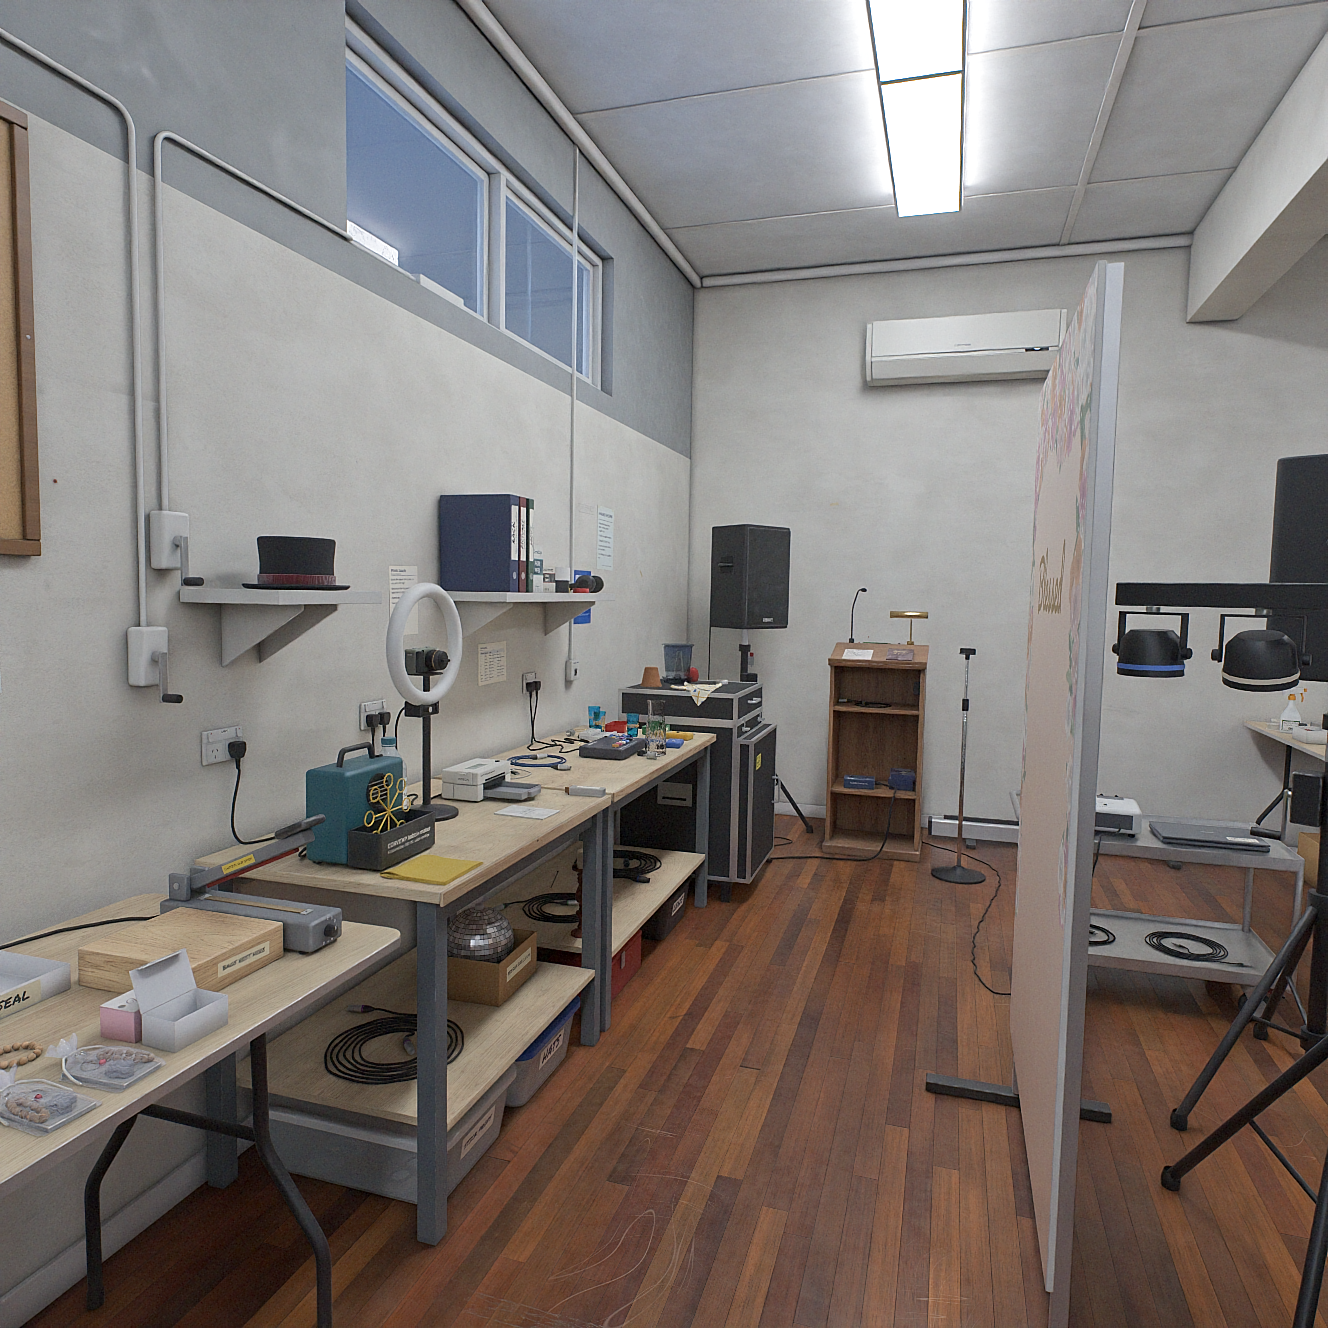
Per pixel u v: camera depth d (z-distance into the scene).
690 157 4.008
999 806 5.238
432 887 1.842
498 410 3.271
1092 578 1.451
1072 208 4.440
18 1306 1.652
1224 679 1.790
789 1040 2.775
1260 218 3.651
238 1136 1.555
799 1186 2.092
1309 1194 1.762
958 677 5.261
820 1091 2.494
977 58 3.219
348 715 2.519
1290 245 3.735
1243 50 3.157
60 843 1.711
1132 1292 1.790
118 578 1.807
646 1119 2.347
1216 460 4.798
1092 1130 2.334
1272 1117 2.408
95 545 1.756
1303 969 3.385
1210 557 4.835
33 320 1.599
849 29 3.080
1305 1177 2.159
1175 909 4.018
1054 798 1.682
